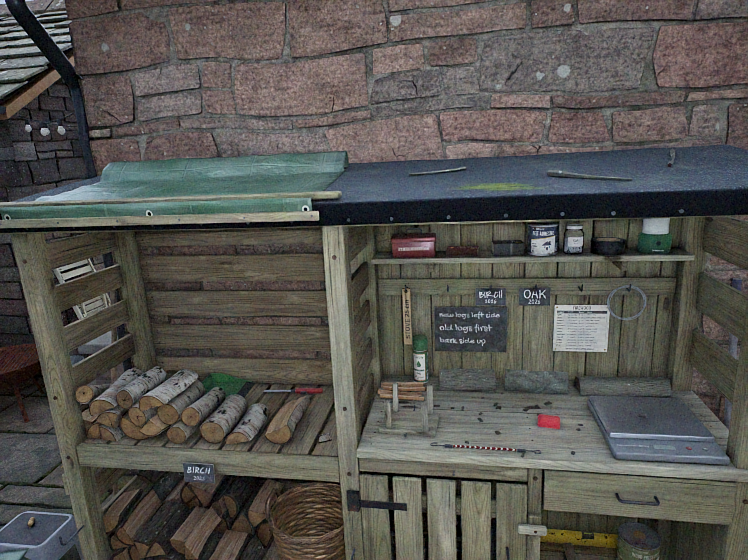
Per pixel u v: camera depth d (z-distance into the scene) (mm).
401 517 1797
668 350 2076
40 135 4443
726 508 1584
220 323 2456
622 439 1689
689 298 1949
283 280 2294
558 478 1655
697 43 1827
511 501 1706
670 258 1849
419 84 2018
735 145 1888
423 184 1632
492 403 2020
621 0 1833
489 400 2045
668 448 1630
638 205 1358
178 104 2211
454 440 1782
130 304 2382
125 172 2126
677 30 1830
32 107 4373
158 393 1931
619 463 1615
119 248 2317
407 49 1994
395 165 2001
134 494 2320
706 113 1878
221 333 2418
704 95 1869
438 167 1890
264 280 2310
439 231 2117
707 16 1802
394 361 2301
